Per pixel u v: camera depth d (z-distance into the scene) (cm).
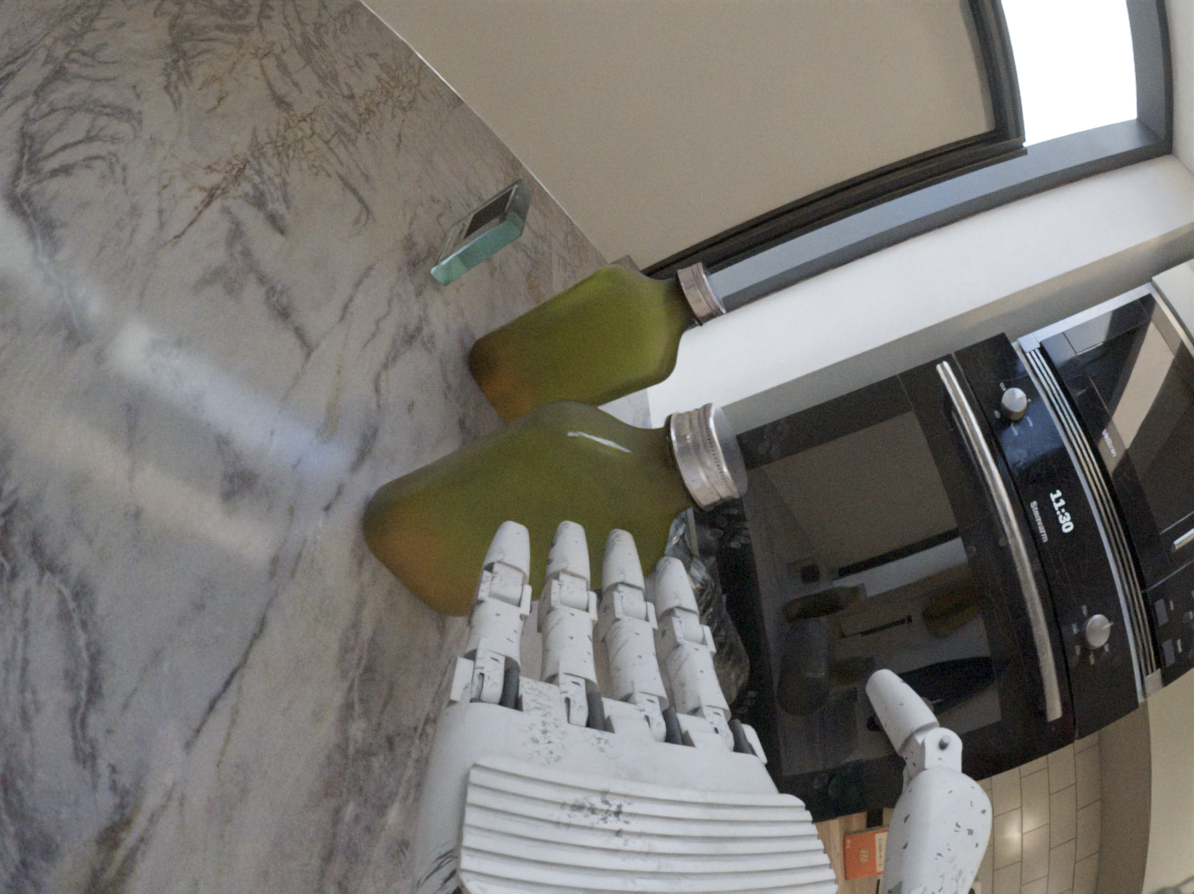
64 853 5.5
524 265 52.7
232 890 11.0
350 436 26.9
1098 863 39.2
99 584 12.4
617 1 43.5
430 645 26.7
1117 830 36.9
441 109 48.0
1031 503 50.0
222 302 21.2
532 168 63.5
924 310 73.6
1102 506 48.4
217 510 18.6
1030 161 64.5
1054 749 34.6
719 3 43.1
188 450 18.0
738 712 61.9
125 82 14.7
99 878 6.2
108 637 12.0
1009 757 38.2
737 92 53.7
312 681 19.7
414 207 38.7
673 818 7.3
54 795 6.7
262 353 23.0
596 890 5.5
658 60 50.4
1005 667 44.0
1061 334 56.3
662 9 44.3
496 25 45.4
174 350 18.2
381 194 35.3
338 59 33.9
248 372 21.9
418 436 31.8
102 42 12.0
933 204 75.7
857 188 61.7
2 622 7.8
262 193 24.7
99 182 14.2
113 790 9.2
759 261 94.4
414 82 44.7
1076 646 38.7
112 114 14.3
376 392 29.7
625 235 73.9
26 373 10.8
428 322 36.1
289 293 25.5
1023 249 64.8
